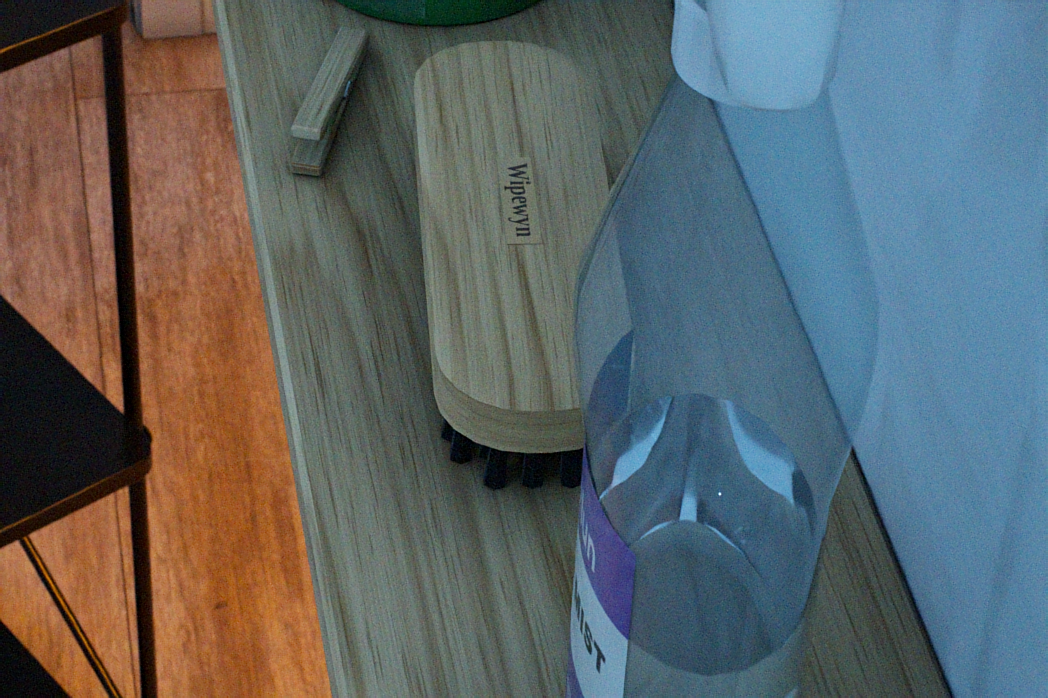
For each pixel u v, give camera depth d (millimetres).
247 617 2497
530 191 783
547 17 923
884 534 741
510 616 709
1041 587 629
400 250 823
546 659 698
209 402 2718
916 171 695
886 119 716
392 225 832
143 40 3195
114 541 2564
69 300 2828
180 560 2548
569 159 796
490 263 757
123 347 1999
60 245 2897
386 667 694
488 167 791
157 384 2735
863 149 738
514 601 713
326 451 754
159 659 2452
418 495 742
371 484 745
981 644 674
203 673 2442
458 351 729
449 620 707
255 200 840
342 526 732
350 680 690
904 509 727
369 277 813
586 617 623
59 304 2823
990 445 656
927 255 692
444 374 726
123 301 1972
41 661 2444
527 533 733
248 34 907
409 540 729
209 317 2818
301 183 846
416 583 717
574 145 801
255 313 2827
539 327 737
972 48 647
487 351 729
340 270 815
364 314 800
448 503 740
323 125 842
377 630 703
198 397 2723
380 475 748
